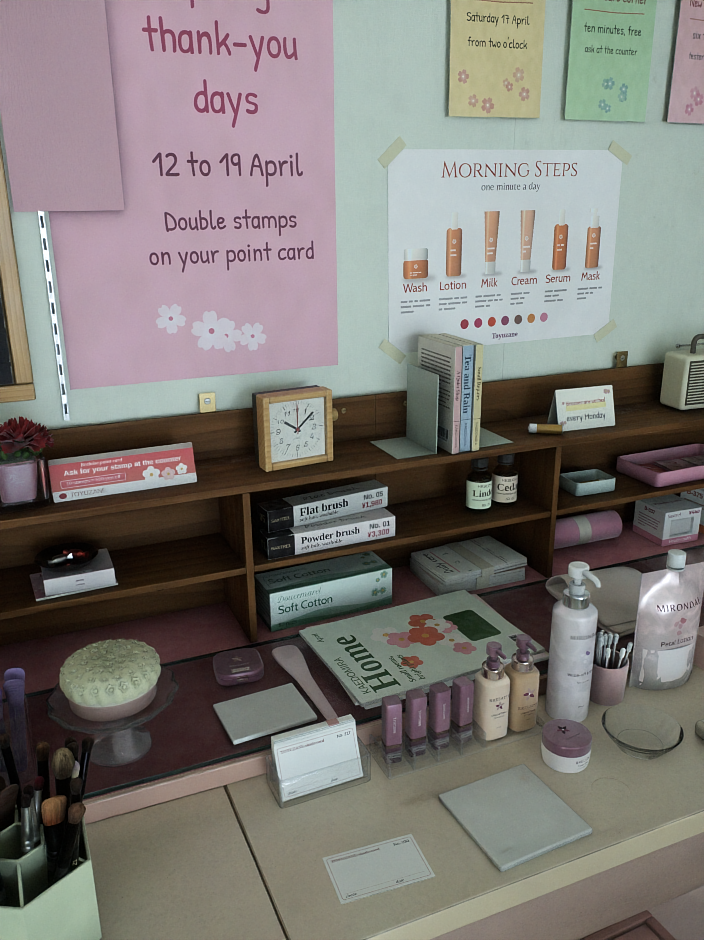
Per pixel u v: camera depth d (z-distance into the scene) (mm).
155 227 1013
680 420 1271
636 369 1362
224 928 686
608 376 1343
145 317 1040
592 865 766
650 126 1257
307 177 1069
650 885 856
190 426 1086
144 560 1062
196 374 1088
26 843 631
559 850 764
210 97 994
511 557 1244
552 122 1189
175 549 1094
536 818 794
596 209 1260
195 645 1071
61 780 644
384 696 919
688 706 976
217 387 1106
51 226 966
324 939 675
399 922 690
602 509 1425
